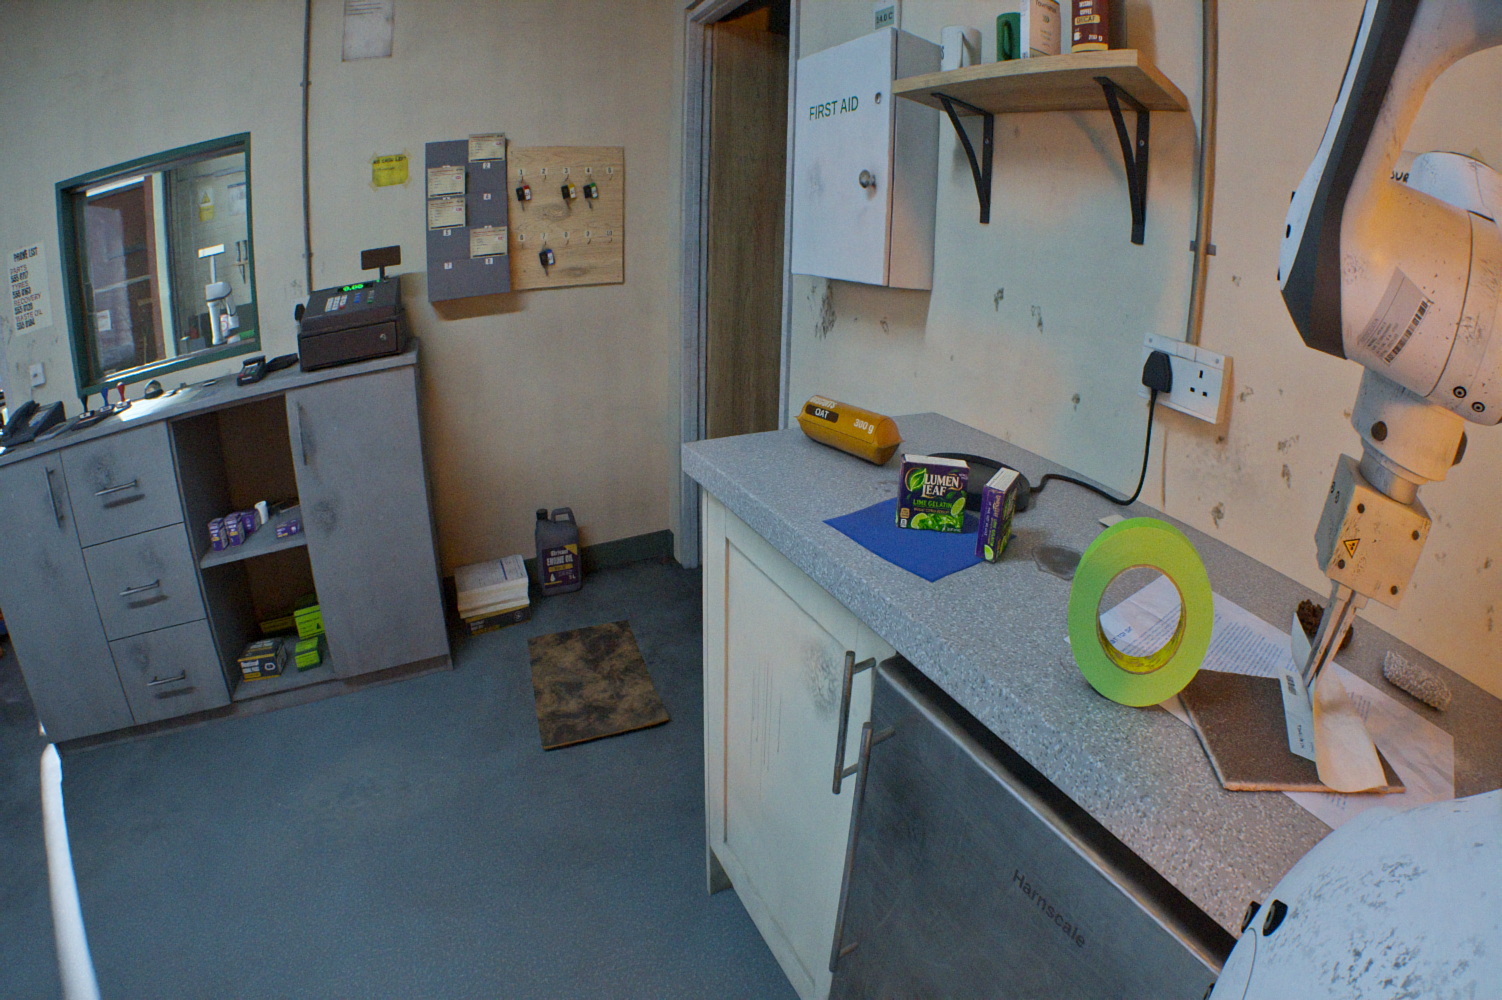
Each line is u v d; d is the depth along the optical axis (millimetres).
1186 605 408
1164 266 795
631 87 2248
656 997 1144
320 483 1635
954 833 554
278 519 1789
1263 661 496
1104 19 669
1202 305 748
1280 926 79
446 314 2155
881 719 642
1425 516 260
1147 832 361
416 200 1961
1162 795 364
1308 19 482
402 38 1728
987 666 510
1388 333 204
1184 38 661
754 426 2753
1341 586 330
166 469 1323
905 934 640
